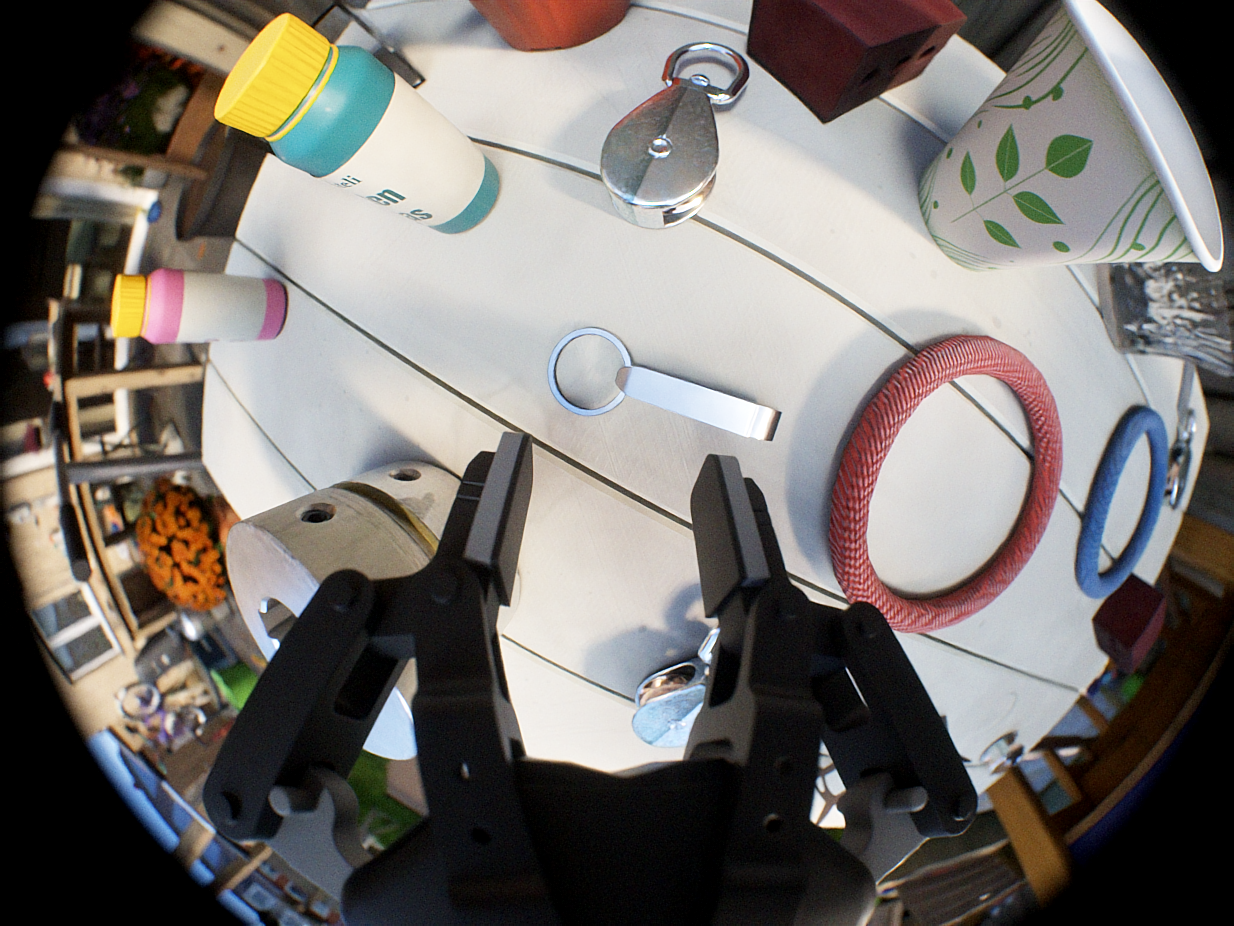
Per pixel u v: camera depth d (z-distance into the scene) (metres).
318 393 0.159
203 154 0.402
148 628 0.577
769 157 0.118
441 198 0.105
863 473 0.115
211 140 0.392
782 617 0.060
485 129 0.129
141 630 0.525
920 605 0.124
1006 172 0.057
